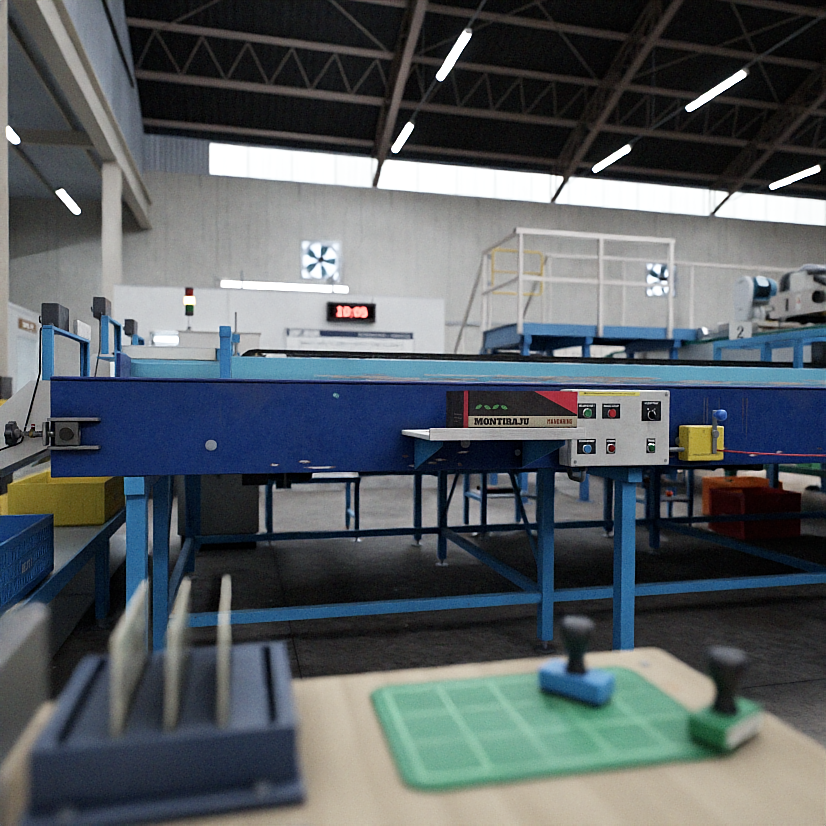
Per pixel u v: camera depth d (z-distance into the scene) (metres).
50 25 7.752
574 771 0.504
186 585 0.588
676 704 0.617
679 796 0.478
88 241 15.675
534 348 7.887
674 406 2.204
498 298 18.112
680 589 2.946
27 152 12.583
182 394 1.839
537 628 2.828
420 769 0.505
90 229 15.680
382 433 1.973
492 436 1.727
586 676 0.622
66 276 15.577
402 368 2.825
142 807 0.444
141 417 1.815
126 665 0.491
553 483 2.787
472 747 0.538
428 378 2.853
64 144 11.290
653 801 0.472
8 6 7.955
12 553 1.890
